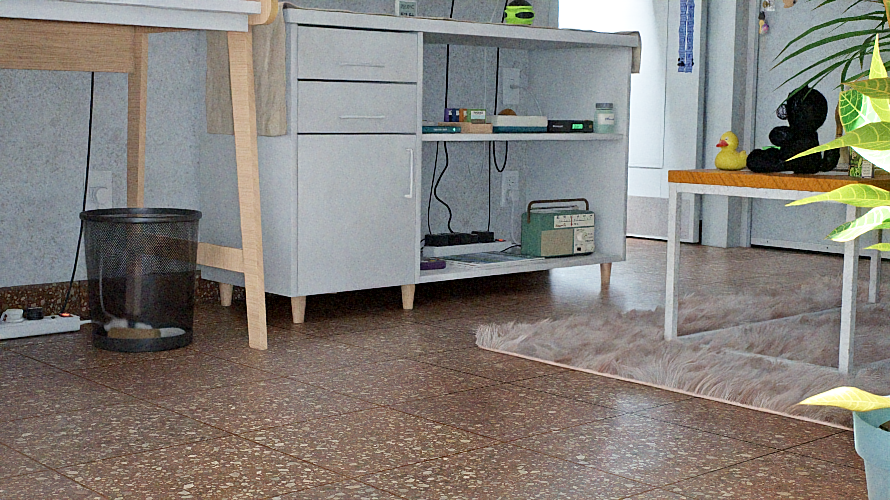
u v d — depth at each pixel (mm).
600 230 3822
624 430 2033
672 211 2660
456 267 3423
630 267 4189
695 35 4856
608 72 3758
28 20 2820
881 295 3349
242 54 2648
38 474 1745
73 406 2143
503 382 2381
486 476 1765
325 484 1717
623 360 2473
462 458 1855
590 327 2797
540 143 3989
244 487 1699
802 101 2506
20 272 2955
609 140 3772
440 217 3838
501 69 3955
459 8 3811
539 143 3992
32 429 1987
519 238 4080
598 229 3828
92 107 3002
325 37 2955
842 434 2026
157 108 3157
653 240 5094
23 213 2947
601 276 3772
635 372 2375
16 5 2289
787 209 4741
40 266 2987
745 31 4812
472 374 2449
